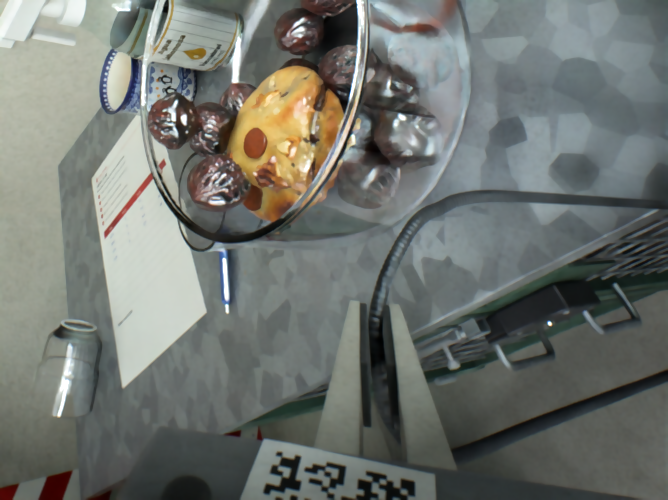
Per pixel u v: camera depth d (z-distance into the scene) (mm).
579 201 227
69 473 881
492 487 67
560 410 208
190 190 390
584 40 348
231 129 453
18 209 1121
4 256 1058
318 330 466
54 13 539
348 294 450
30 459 869
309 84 390
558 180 343
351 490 67
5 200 1082
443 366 1058
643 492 952
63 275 1092
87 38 807
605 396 227
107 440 693
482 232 374
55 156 1013
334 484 68
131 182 786
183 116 423
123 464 654
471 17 415
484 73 397
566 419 206
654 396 968
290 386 478
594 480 1009
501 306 617
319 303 472
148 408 637
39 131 944
